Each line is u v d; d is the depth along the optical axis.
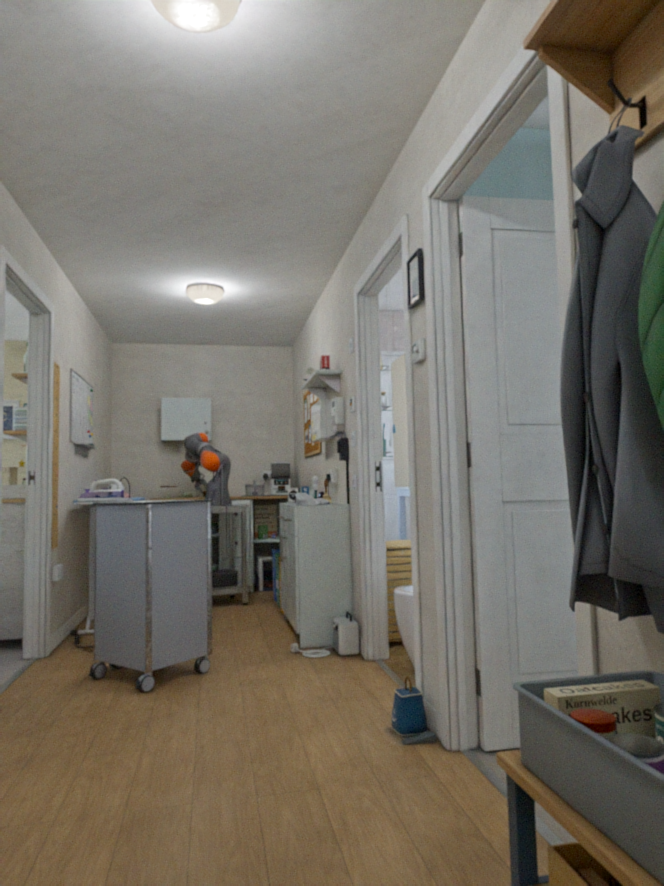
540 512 2.301
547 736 0.995
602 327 1.096
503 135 1.960
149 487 6.105
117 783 2.037
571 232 1.444
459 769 2.078
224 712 2.659
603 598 1.165
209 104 2.386
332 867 1.560
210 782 2.027
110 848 1.667
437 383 2.332
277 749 2.270
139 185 3.003
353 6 1.918
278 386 6.431
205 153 2.732
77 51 2.086
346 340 3.892
